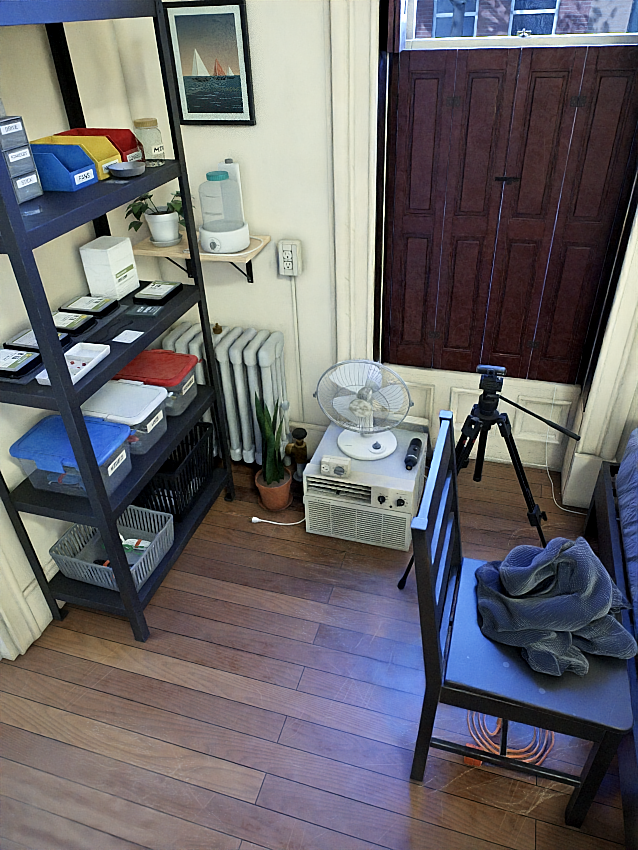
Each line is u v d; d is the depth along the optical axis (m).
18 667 1.976
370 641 2.007
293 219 2.214
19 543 1.945
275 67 1.950
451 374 2.579
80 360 1.652
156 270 2.480
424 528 1.132
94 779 1.679
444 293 2.409
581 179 2.049
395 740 1.736
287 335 2.497
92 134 1.848
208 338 2.170
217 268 2.420
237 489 2.663
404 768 1.672
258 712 1.820
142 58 2.056
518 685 1.364
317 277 2.313
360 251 2.194
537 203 2.130
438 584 1.385
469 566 1.654
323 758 1.702
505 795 1.606
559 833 1.529
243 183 2.194
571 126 1.972
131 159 1.778
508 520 2.444
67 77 1.819
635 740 1.384
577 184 2.067
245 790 1.641
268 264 2.344
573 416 2.524
